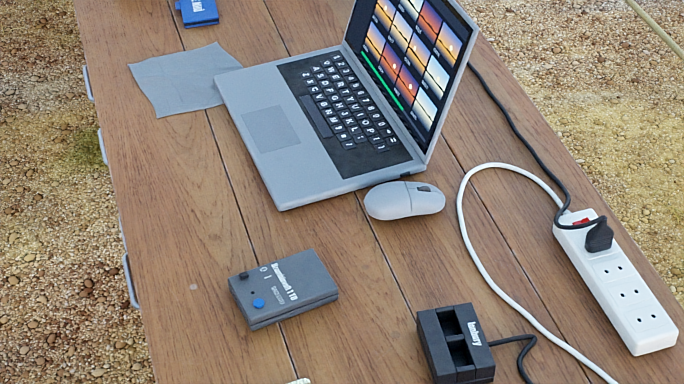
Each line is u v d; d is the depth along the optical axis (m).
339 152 1.585
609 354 1.309
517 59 3.112
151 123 1.677
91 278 2.502
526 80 3.035
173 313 1.379
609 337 1.329
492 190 1.538
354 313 1.371
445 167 1.579
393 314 1.368
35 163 2.821
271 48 1.822
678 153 2.779
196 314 1.377
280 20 1.887
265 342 1.339
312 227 1.491
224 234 1.486
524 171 1.557
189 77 1.764
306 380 1.287
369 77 1.709
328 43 1.829
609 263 1.381
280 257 1.449
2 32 3.298
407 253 1.449
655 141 2.818
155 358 1.324
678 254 2.507
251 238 1.479
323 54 1.775
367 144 1.597
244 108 1.672
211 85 1.745
